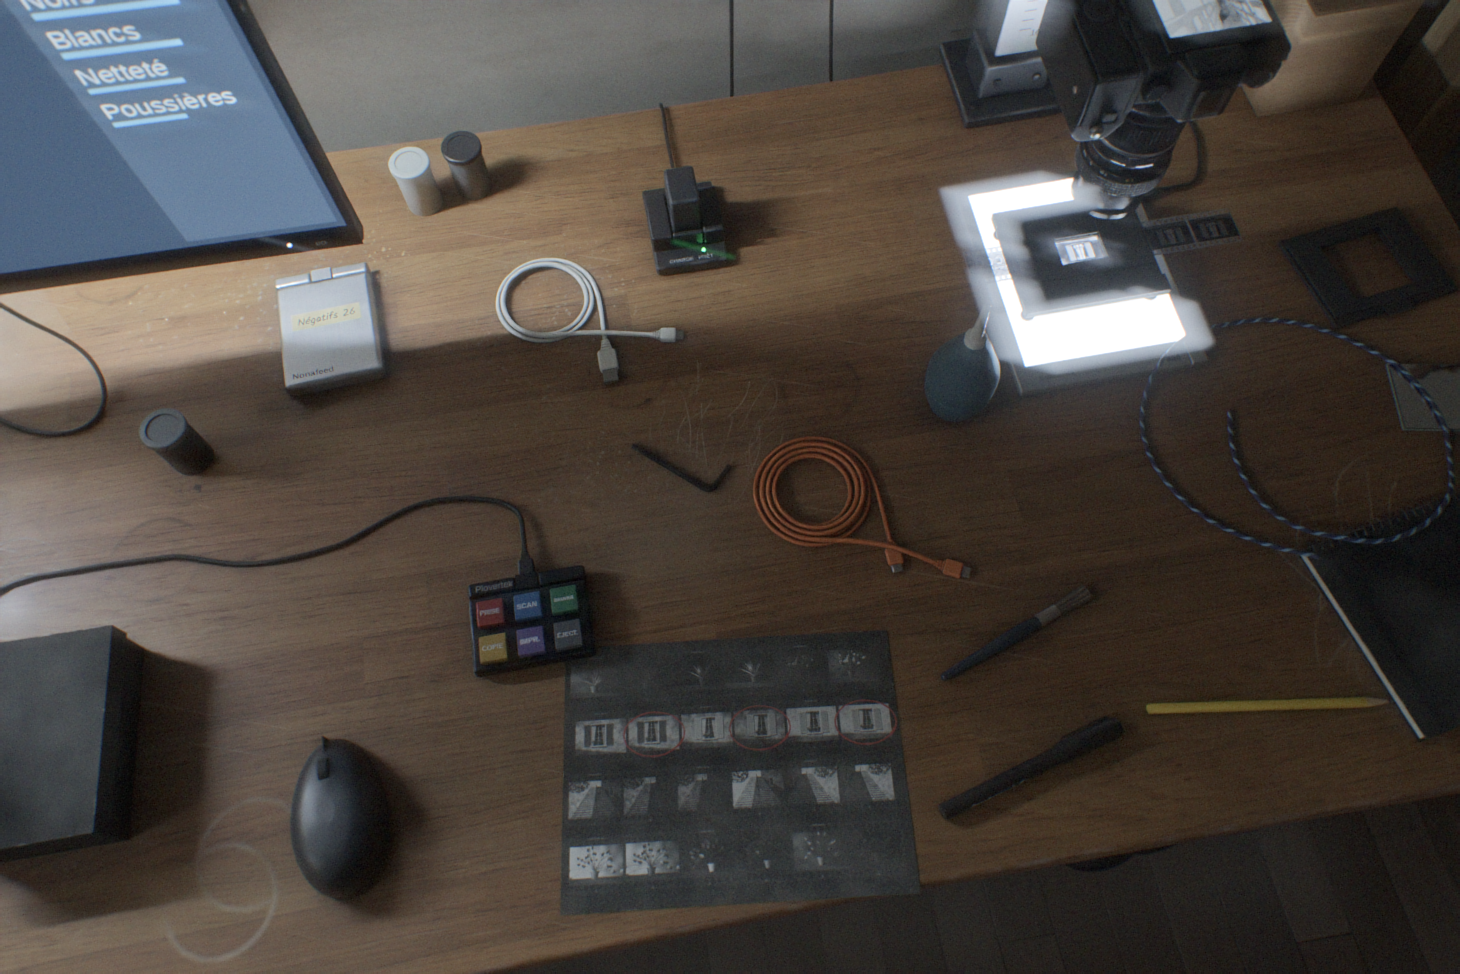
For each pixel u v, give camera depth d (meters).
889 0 1.021
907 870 0.740
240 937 0.730
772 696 0.791
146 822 0.763
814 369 0.910
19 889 0.746
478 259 0.964
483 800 0.764
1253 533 0.841
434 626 0.819
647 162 1.008
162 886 0.745
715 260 0.947
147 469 0.879
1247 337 0.916
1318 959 1.388
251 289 0.952
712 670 0.800
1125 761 0.769
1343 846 1.445
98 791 0.725
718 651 0.806
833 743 0.776
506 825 0.757
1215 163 0.995
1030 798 0.759
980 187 0.978
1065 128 1.016
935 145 1.011
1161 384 0.899
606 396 0.902
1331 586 0.811
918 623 0.814
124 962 0.725
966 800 0.748
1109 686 0.792
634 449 0.877
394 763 0.776
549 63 1.015
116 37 0.615
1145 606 0.817
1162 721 0.781
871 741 0.777
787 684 0.795
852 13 1.027
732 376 0.909
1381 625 0.798
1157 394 0.895
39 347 0.930
